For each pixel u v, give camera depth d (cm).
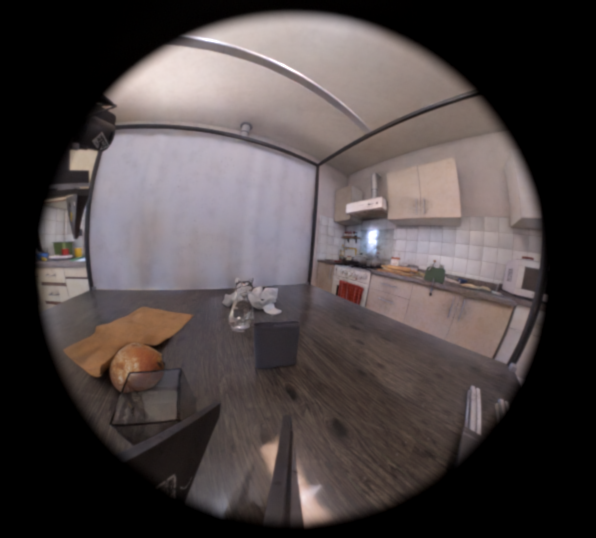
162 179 45.2
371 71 37.3
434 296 75.4
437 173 75.0
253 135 130.0
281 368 24.1
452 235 89.0
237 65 39.7
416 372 19.4
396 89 44.2
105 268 35.5
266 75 52.4
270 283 85.9
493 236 50.9
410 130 79.7
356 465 6.4
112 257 37.1
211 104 73.7
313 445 9.7
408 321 93.2
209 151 53.2
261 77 53.9
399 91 44.8
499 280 47.1
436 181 78.1
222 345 28.3
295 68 46.3
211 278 68.4
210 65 34.0
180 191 51.8
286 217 84.4
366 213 161.8
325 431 11.6
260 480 5.1
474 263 69.9
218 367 21.5
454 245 88.0
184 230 56.7
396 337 34.0
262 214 76.3
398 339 32.8
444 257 98.6
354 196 183.1
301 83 26.5
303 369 24.2
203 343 27.3
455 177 61.3
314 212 90.6
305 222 91.5
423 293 83.8
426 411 10.5
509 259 38.4
